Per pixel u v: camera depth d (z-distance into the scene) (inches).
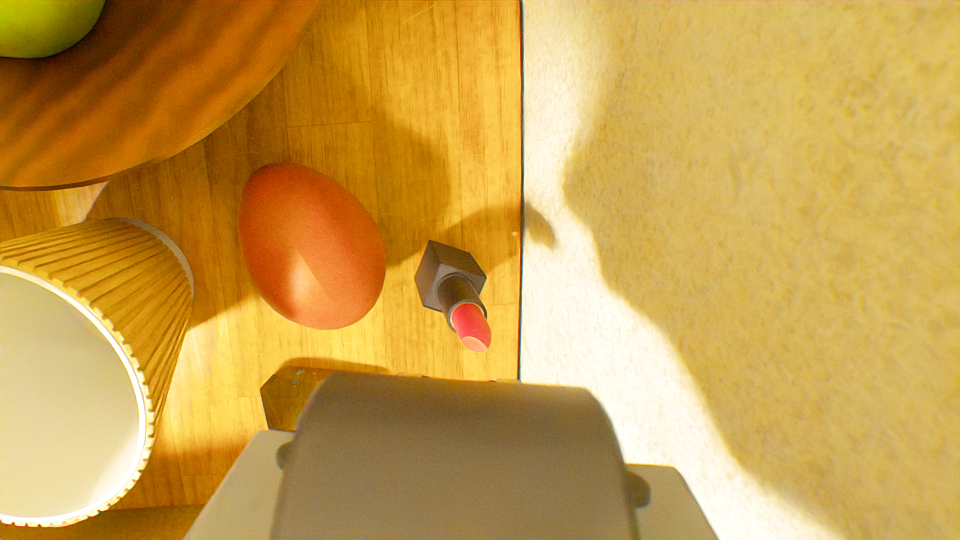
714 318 4.86
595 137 7.20
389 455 2.11
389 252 10.75
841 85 3.35
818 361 3.67
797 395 3.88
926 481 2.90
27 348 9.80
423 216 10.55
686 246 5.26
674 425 5.60
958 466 2.72
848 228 3.37
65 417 9.19
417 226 10.60
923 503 2.91
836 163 3.44
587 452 2.01
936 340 2.82
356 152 10.29
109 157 7.81
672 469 2.95
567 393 2.41
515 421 2.20
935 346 2.83
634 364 6.45
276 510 2.03
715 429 4.89
